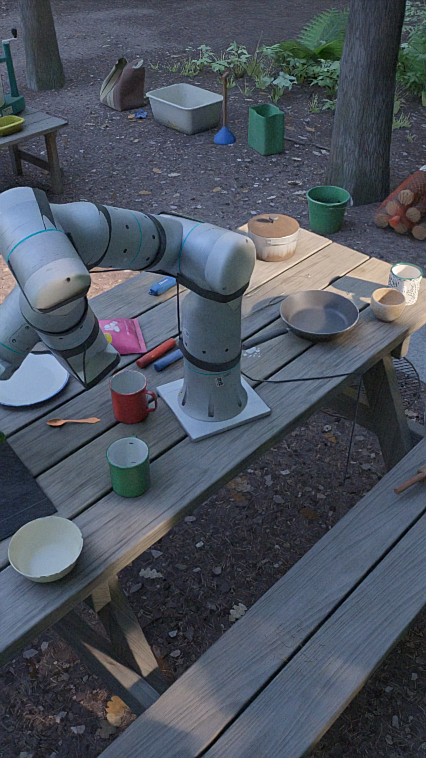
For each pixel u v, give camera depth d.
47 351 1.376
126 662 1.463
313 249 2.139
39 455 1.473
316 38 6.087
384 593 1.538
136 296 1.945
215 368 1.453
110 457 1.377
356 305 1.899
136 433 1.522
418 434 1.984
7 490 1.393
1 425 1.546
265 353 1.738
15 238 1.015
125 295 1.950
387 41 3.514
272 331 1.708
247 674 1.398
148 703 1.394
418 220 3.626
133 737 1.304
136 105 5.339
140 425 1.541
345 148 3.897
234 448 1.484
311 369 1.686
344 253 2.118
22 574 1.186
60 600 1.204
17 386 1.645
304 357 1.724
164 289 1.952
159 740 1.300
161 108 4.955
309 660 1.419
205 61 6.216
